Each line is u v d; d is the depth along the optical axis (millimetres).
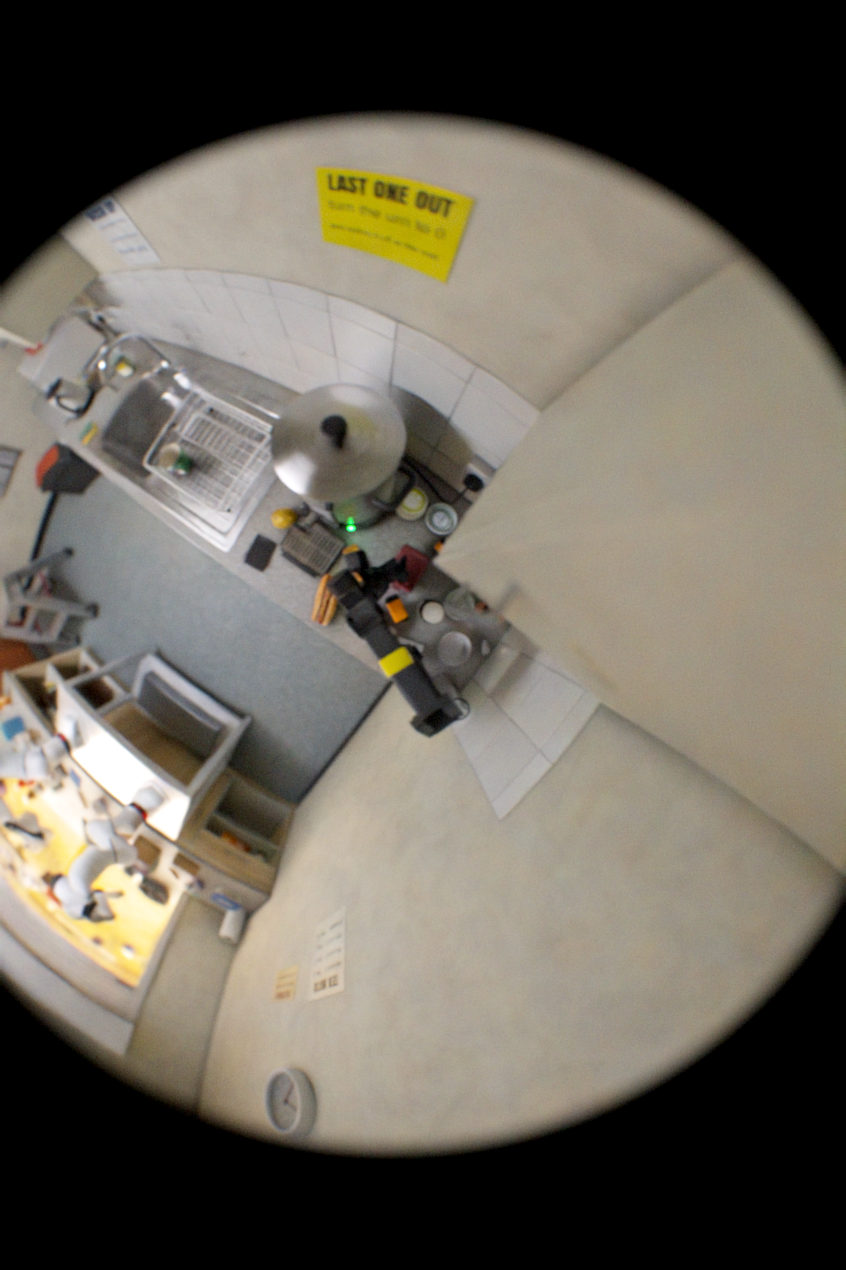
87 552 1590
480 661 976
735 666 73
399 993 315
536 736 566
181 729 1648
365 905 622
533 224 78
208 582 1731
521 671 756
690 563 63
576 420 174
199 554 1691
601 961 163
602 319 153
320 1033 285
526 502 176
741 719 90
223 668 1843
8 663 1164
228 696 1881
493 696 805
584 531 98
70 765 971
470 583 359
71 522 1517
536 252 113
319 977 478
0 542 997
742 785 142
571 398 232
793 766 55
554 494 139
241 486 758
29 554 1394
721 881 119
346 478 477
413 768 953
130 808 880
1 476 714
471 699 902
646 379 92
